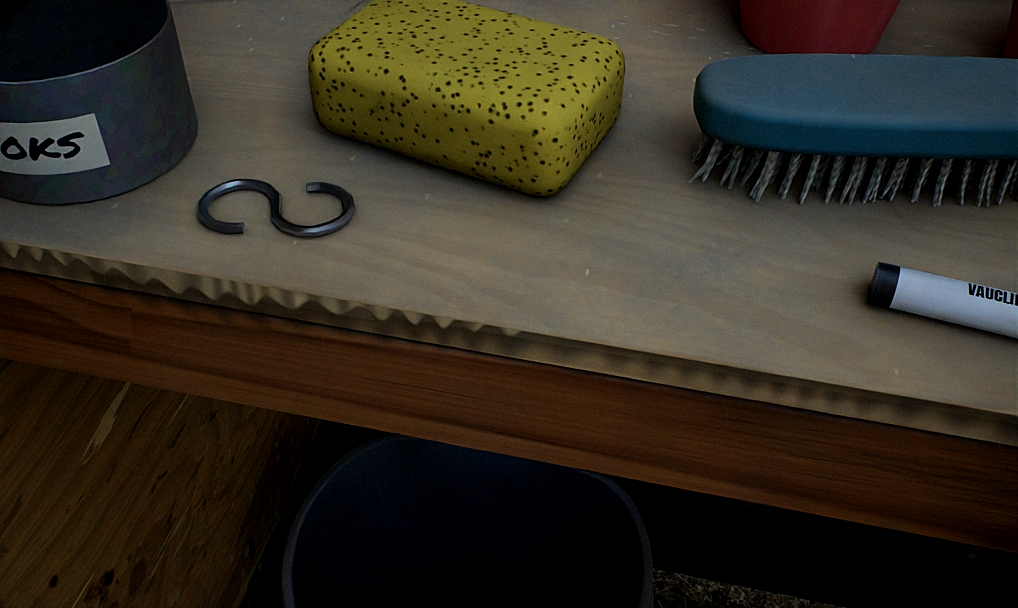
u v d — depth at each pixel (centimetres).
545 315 38.2
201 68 52.0
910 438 36.9
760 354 36.8
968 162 42.4
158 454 78.7
